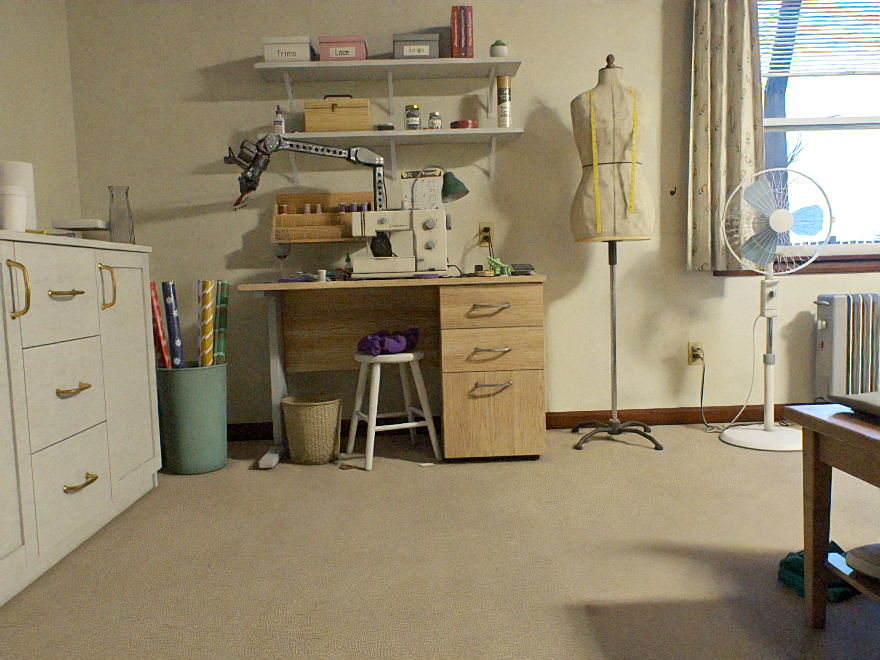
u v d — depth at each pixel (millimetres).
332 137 3062
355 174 3292
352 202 3292
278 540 2053
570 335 3383
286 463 2920
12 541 1693
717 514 2156
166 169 3265
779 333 3411
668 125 3315
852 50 3264
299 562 1888
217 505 2395
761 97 3149
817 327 3301
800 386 3436
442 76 3233
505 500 2353
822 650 1377
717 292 3386
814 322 3412
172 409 2758
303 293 3151
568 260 3353
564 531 2054
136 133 3248
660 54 3287
